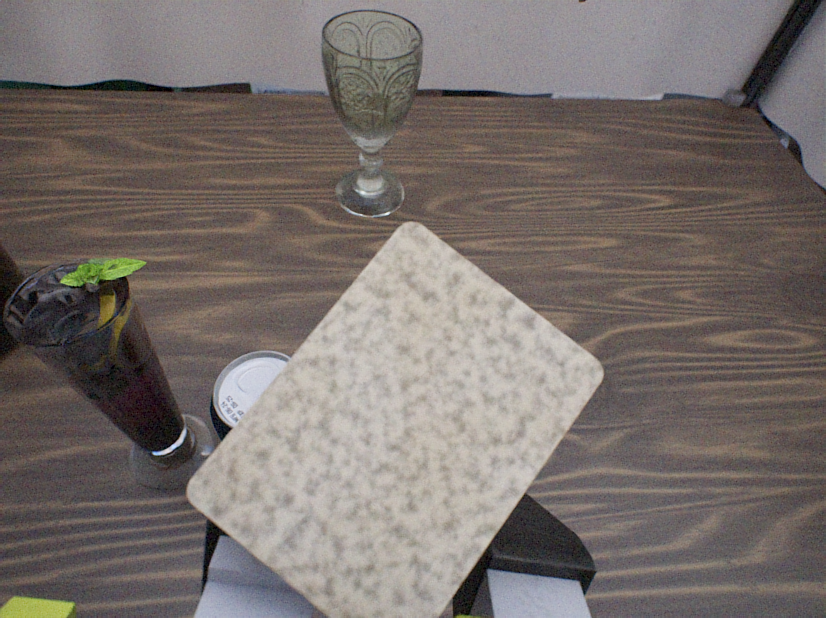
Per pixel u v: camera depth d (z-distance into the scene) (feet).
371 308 0.362
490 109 2.323
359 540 0.336
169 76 2.192
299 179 1.947
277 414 0.346
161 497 1.244
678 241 1.914
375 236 1.806
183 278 1.632
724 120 2.421
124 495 1.240
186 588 1.137
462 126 2.230
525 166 2.103
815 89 2.250
